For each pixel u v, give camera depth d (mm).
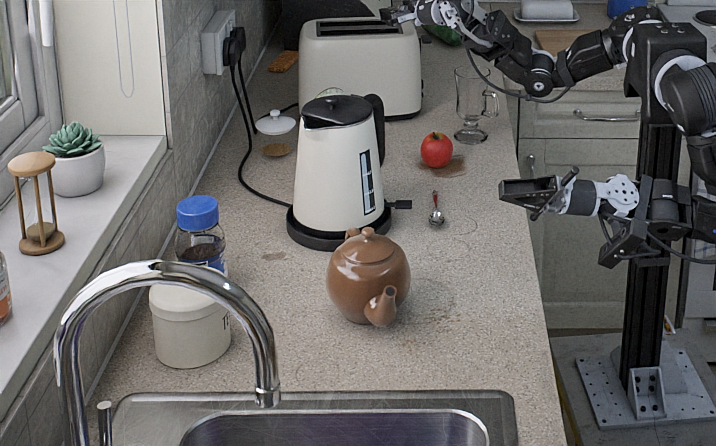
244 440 1201
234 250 1547
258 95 2158
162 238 1542
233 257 1527
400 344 1331
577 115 2381
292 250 1551
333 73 1982
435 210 1661
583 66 1842
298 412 1197
